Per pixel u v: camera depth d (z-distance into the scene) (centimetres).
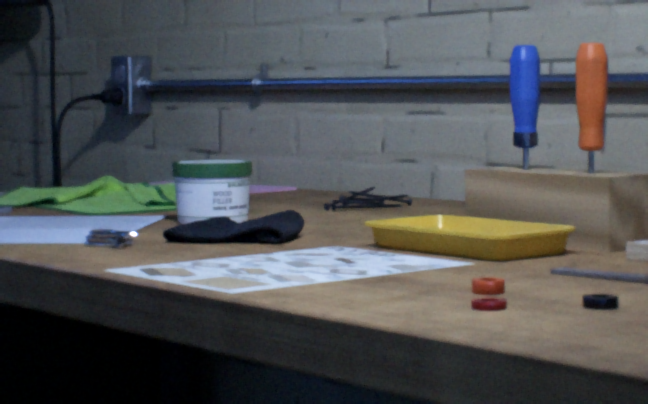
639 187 138.3
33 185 290.5
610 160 177.4
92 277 124.8
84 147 274.6
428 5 201.4
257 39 232.0
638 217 138.2
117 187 204.6
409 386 94.1
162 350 238.3
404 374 94.5
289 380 227.7
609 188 135.5
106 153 268.5
